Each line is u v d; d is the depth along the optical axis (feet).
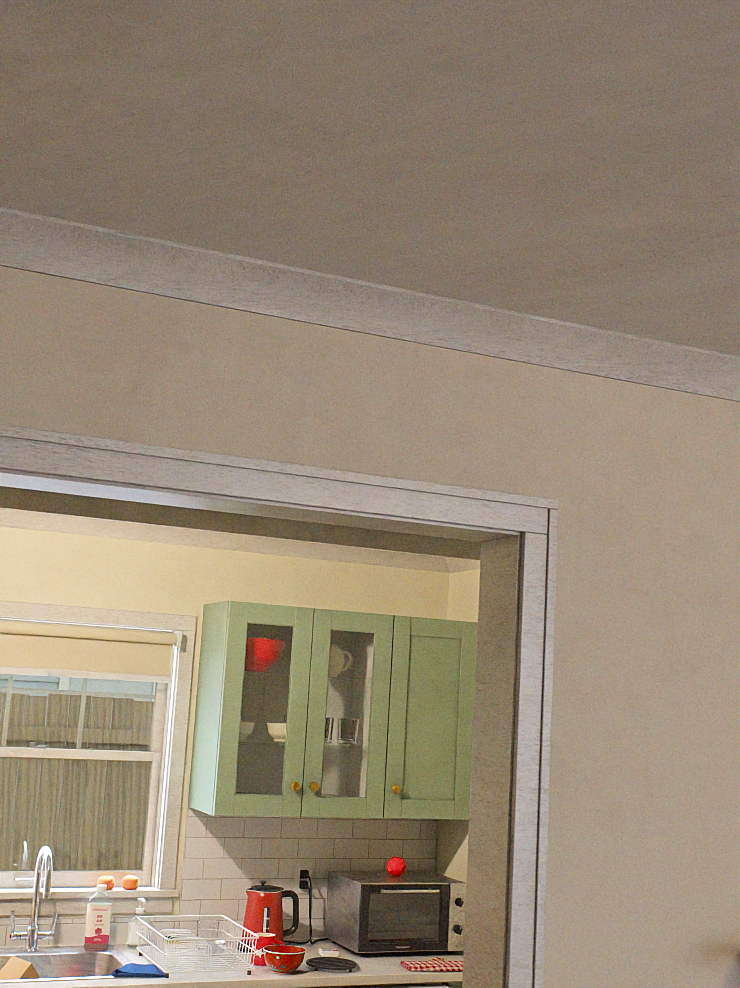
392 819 16.669
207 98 4.335
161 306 5.885
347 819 16.412
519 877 6.237
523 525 6.496
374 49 3.946
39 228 5.542
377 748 15.562
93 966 14.483
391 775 15.594
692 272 5.746
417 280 6.062
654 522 6.885
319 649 15.410
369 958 15.037
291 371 6.114
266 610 15.193
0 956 14.101
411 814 15.640
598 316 6.454
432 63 4.011
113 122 4.562
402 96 4.238
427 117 4.378
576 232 5.345
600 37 3.803
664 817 6.674
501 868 6.294
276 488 5.965
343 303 6.173
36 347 5.623
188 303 5.941
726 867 6.795
